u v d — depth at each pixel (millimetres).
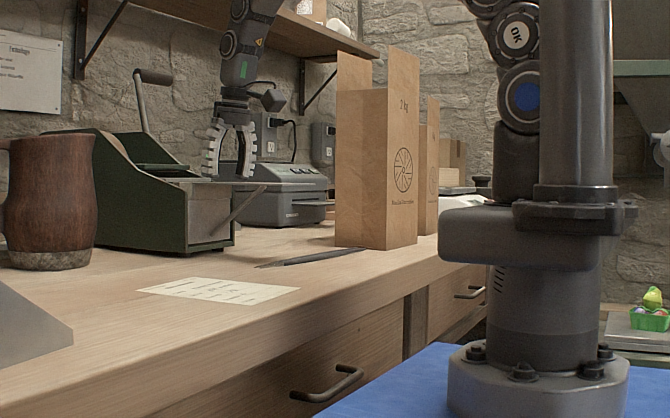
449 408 538
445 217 452
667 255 1985
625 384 478
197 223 915
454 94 2301
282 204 1389
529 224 403
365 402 557
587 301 490
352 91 1038
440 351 724
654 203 1995
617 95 1955
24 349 379
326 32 1694
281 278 737
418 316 1007
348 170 1047
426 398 567
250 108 1812
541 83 418
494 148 527
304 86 2051
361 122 1034
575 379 478
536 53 492
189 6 1378
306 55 1992
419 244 1118
